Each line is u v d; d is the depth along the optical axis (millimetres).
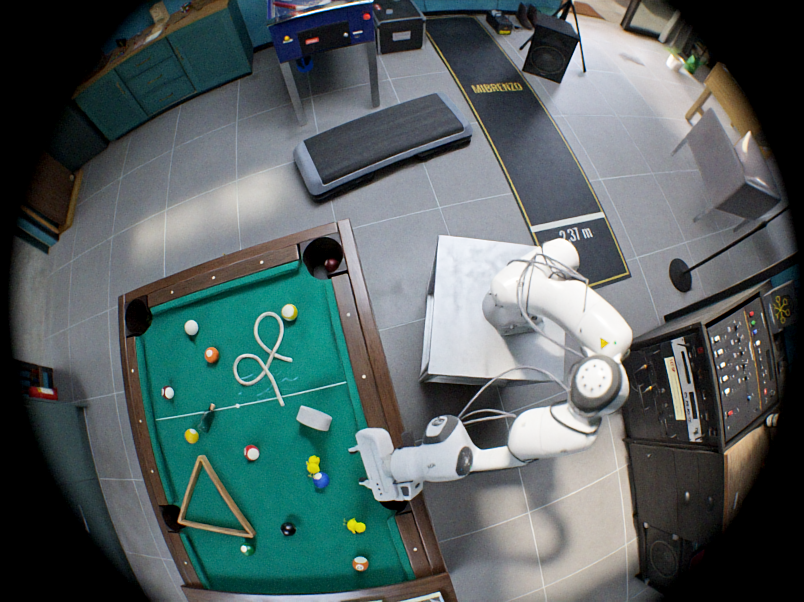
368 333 1062
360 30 1578
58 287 1956
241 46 2058
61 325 1870
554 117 2296
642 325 1890
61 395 1722
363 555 915
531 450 658
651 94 2482
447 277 1201
